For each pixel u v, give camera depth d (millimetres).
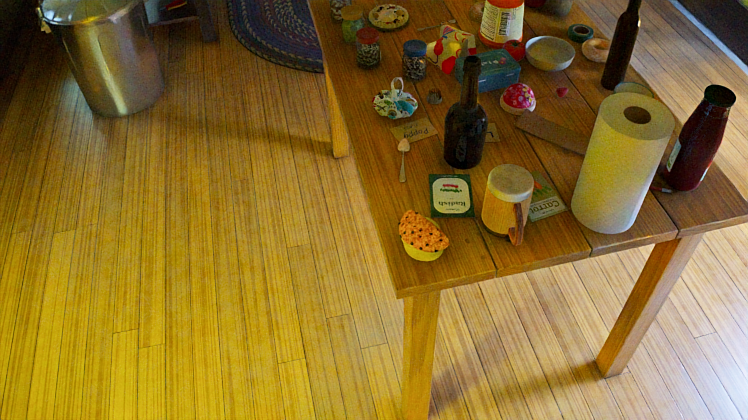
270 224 2119
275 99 2589
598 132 989
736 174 2231
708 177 1194
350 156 2338
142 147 2408
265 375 1737
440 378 1719
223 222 2130
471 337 1807
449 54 1420
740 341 1762
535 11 1628
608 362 1654
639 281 1424
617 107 985
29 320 1875
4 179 2312
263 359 1772
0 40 2671
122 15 2234
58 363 1771
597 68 1447
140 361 1773
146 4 2910
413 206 1160
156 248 2060
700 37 2867
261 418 1651
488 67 1369
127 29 2297
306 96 2596
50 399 1693
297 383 1719
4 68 2843
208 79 2704
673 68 2692
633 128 949
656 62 2724
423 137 1287
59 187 2272
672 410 1629
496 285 1926
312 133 2434
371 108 1359
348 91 1403
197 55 2836
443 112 1344
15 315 1887
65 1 2221
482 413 1646
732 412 1616
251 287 1943
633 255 1989
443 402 1670
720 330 1790
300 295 1919
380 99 1320
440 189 1183
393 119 1332
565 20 1595
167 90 2659
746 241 2016
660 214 1131
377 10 1607
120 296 1930
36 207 2206
